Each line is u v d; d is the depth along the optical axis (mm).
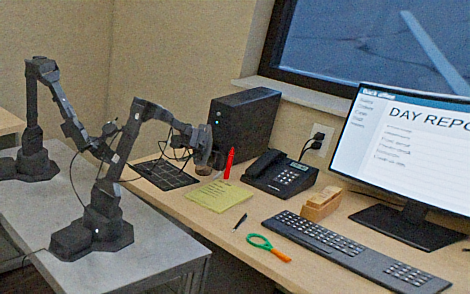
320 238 1494
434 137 1449
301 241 1486
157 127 2648
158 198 1741
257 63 2149
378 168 1583
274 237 1531
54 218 1594
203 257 1428
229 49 2125
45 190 1759
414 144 1488
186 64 2353
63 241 1389
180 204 1704
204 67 2266
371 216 1617
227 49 2134
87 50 2713
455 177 1440
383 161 1565
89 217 1450
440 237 1520
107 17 2690
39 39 2515
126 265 1379
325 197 1602
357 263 1395
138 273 1349
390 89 1503
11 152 2044
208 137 1726
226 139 1848
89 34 2673
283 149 2038
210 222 1604
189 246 1460
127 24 2626
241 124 1857
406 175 1526
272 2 2020
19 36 2445
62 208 1649
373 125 1561
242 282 2068
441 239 1511
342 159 1669
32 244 1467
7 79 2515
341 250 1442
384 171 1571
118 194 1414
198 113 2373
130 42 2645
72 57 2678
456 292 1331
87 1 2574
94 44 2722
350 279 1359
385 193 1760
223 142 1852
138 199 1702
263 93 1896
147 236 1505
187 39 2306
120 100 2853
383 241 1517
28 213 1621
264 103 1878
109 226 1434
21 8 2385
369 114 1563
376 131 1559
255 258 1437
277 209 1676
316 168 1787
